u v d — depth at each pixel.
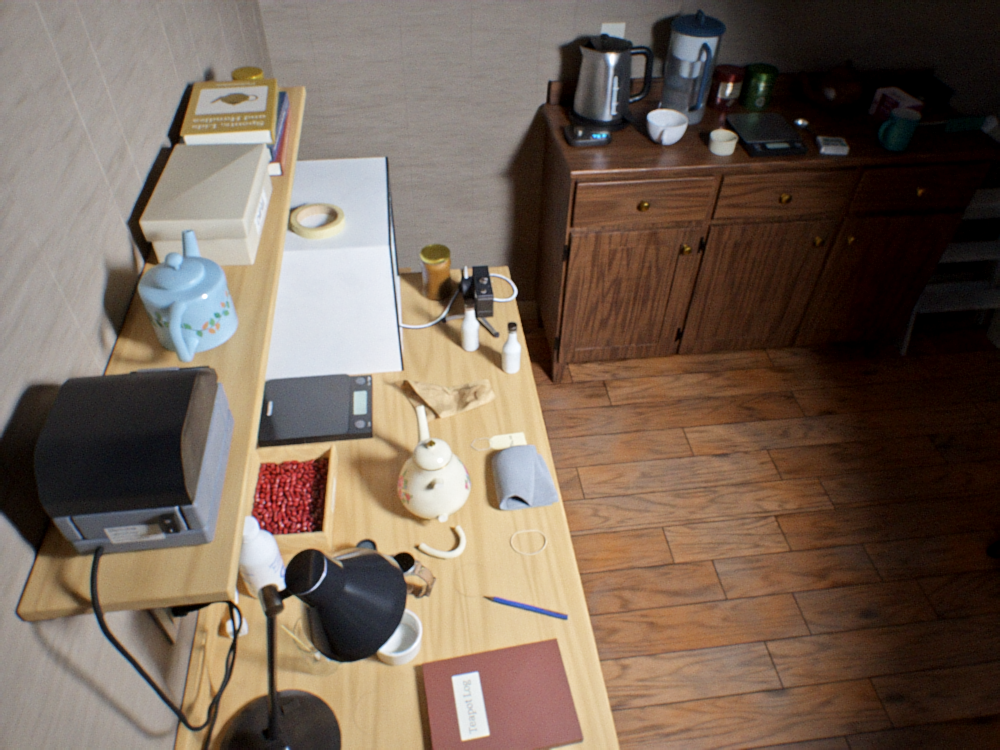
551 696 1.056
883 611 2.005
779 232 2.206
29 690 0.637
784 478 2.330
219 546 0.671
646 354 2.499
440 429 1.442
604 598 2.016
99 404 0.629
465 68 2.167
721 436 2.453
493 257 2.658
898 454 2.412
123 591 0.637
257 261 0.991
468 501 1.319
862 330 2.556
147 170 1.025
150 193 1.030
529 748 1.005
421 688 1.076
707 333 2.477
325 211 1.406
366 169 1.538
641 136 2.108
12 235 0.665
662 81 2.244
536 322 2.860
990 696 1.843
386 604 0.805
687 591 2.036
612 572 2.074
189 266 0.830
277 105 1.223
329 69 2.118
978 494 2.301
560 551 1.248
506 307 1.722
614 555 2.114
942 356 2.766
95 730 0.750
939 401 2.593
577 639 1.136
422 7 2.034
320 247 1.329
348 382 1.489
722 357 2.736
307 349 1.484
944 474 2.355
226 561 0.660
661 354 2.508
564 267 2.217
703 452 2.401
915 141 2.121
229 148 1.063
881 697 1.836
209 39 1.421
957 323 2.910
